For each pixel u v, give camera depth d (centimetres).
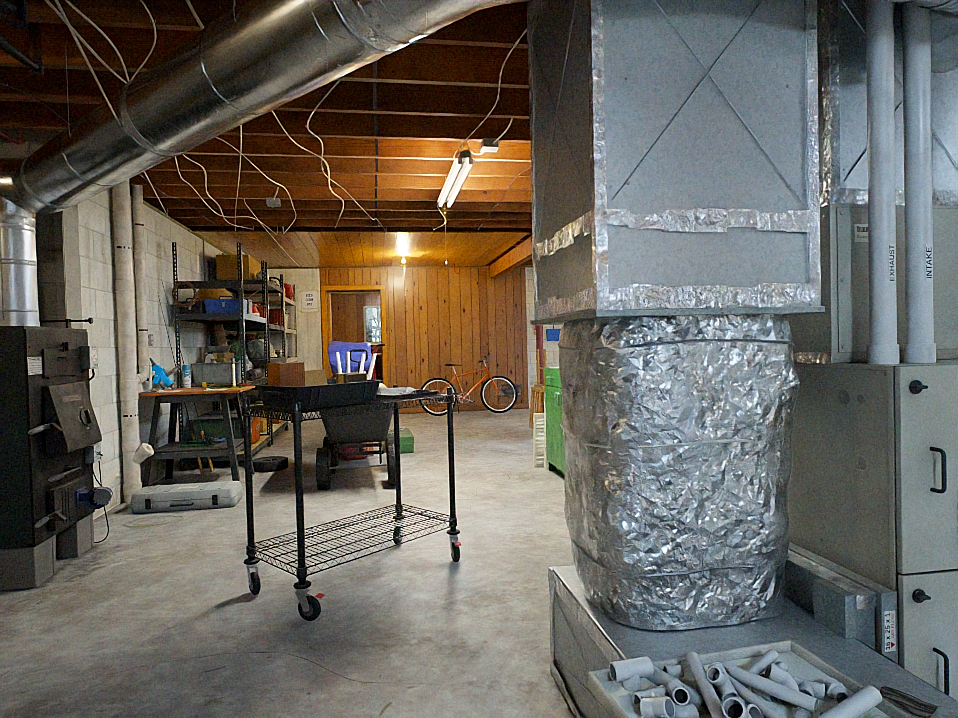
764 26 151.4
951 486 148.3
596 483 160.8
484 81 301.6
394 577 291.4
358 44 149.6
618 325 153.4
